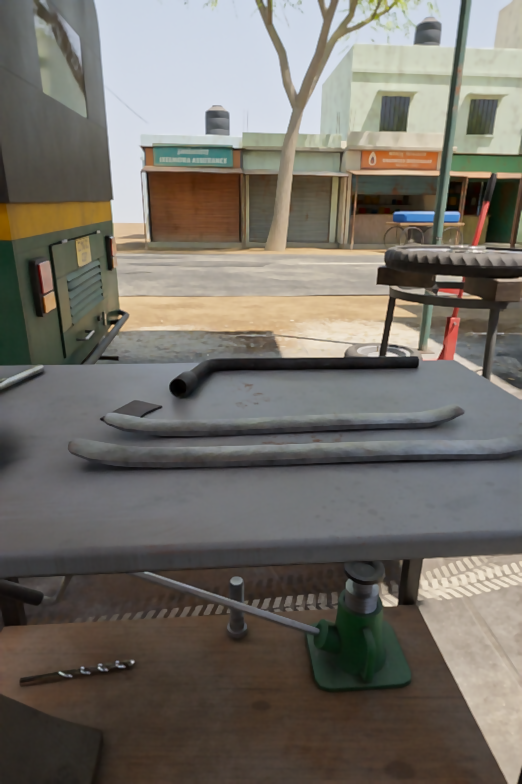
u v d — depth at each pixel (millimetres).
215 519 335
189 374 572
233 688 662
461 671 923
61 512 342
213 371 658
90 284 1976
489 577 1164
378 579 640
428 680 676
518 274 1562
